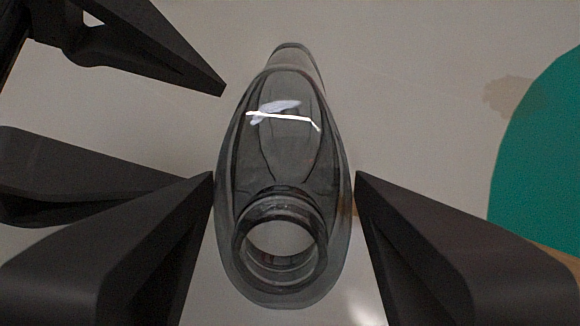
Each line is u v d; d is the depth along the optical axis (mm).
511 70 403
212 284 360
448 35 423
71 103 440
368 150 388
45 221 166
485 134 382
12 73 464
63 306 70
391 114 399
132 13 177
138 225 95
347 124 399
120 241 87
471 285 71
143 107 428
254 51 439
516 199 359
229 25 454
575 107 383
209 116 417
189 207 120
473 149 379
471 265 76
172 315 110
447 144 383
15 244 390
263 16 454
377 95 407
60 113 437
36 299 70
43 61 464
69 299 70
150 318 107
